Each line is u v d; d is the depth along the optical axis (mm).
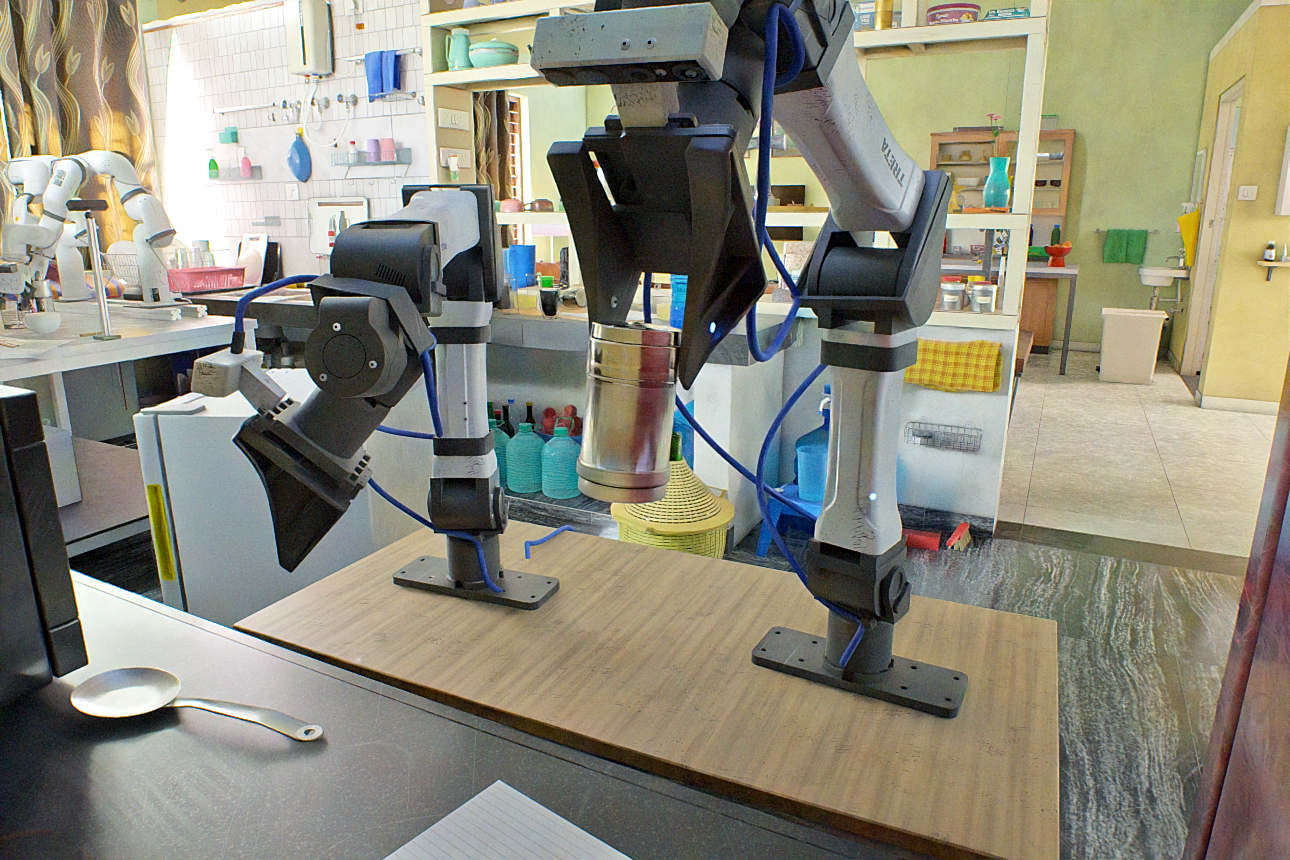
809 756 677
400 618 910
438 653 838
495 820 562
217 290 4328
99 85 4512
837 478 716
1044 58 2915
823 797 628
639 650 844
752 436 3153
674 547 2637
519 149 8361
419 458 1891
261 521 1588
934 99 7539
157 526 1605
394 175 4131
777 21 451
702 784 662
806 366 3364
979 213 2901
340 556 1600
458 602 948
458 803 578
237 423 1539
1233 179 5002
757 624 897
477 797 584
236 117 4564
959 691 750
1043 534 3199
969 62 7334
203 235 4917
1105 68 6861
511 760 625
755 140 3333
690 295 415
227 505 1583
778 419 769
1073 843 1614
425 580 982
